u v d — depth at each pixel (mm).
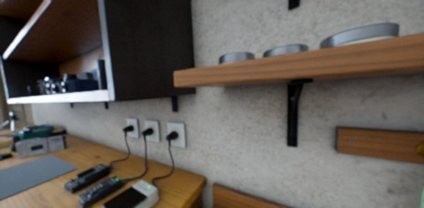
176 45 363
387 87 245
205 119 444
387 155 240
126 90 247
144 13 279
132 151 676
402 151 231
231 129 403
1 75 2031
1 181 494
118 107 696
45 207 368
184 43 393
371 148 249
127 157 614
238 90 380
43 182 476
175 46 360
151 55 294
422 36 97
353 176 281
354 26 257
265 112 351
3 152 783
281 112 333
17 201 396
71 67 906
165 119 536
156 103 551
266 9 325
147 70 285
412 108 234
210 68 182
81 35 564
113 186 409
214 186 430
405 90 235
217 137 429
